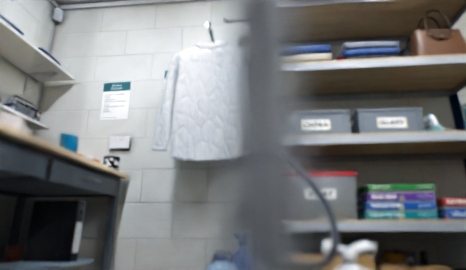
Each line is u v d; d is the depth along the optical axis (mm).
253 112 194
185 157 1750
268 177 187
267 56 204
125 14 2556
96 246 2027
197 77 1897
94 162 1692
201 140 1783
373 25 2127
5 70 2077
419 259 1820
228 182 2064
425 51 1792
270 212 181
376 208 1588
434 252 1823
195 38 2420
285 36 204
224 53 1938
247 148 188
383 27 2148
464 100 2068
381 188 1607
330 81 1978
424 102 2091
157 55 2409
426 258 1517
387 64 1718
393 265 1522
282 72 197
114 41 2488
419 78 1938
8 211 2068
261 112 200
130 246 2006
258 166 189
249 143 189
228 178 2072
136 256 1984
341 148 1868
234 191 182
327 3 1872
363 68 1820
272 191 178
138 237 2017
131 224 2046
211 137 1785
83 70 2436
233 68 206
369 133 1616
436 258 1812
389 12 2001
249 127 192
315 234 1916
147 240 2006
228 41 2383
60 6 368
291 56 200
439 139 1571
